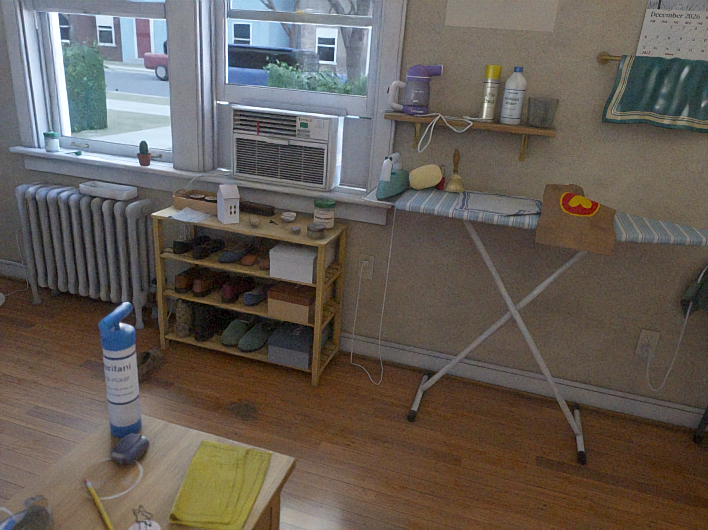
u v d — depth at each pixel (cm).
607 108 190.6
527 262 225.5
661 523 178.4
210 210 237.6
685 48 185.4
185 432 106.7
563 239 175.8
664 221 193.3
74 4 251.0
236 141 243.1
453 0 202.5
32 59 268.1
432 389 241.6
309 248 227.3
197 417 211.9
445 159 222.1
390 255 242.7
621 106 188.1
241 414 215.6
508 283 230.8
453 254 233.9
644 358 223.8
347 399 230.1
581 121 202.7
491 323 238.8
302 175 238.5
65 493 90.5
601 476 197.2
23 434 196.0
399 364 256.3
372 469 192.2
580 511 180.8
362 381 243.6
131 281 272.5
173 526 85.9
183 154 254.9
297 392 232.2
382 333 256.6
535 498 184.8
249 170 245.5
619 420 230.0
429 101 216.7
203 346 249.0
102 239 263.9
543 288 205.9
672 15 183.7
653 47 188.1
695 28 182.9
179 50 238.9
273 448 198.6
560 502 183.9
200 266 275.5
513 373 242.1
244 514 88.6
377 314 254.1
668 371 215.8
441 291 241.0
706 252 204.3
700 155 194.8
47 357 243.4
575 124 203.7
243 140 241.1
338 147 242.0
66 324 272.2
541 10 195.1
